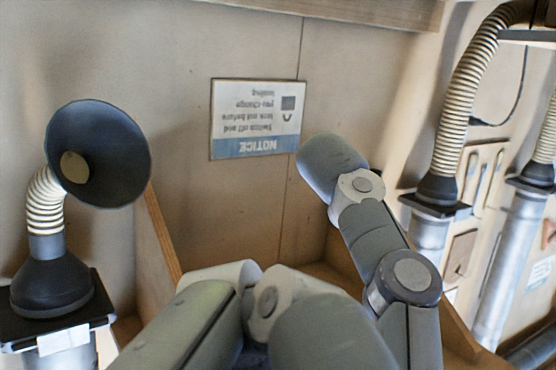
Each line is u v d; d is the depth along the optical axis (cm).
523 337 218.4
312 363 6.3
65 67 56.2
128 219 68.9
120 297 73.0
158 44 62.2
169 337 7.1
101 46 57.9
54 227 52.5
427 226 103.7
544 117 144.5
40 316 52.5
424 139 108.7
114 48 58.9
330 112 86.6
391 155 103.1
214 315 8.1
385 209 12.7
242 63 71.2
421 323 10.1
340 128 89.9
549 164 132.3
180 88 66.4
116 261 70.3
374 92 92.1
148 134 66.0
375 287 11.3
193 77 67.0
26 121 55.7
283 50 75.0
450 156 98.7
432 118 107.6
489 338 154.6
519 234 140.1
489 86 117.9
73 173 47.4
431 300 10.6
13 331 51.0
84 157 49.2
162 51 62.9
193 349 7.1
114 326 71.7
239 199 80.7
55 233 52.8
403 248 11.7
